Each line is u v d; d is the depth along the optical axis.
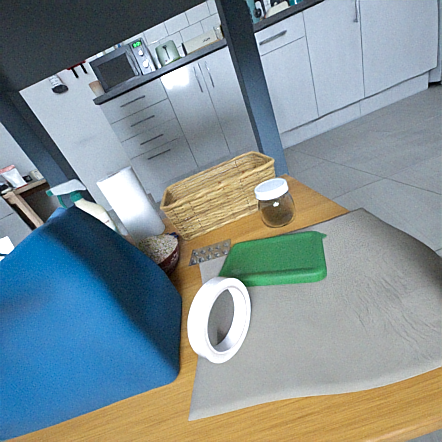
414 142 1.149
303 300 0.317
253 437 0.211
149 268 0.358
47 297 0.214
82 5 0.401
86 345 0.244
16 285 0.185
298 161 1.567
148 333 0.261
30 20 0.382
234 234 0.549
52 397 0.258
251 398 0.237
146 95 1.638
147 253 0.459
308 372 0.237
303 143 1.907
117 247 0.328
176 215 0.558
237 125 1.799
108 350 0.244
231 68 1.623
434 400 0.188
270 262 0.379
